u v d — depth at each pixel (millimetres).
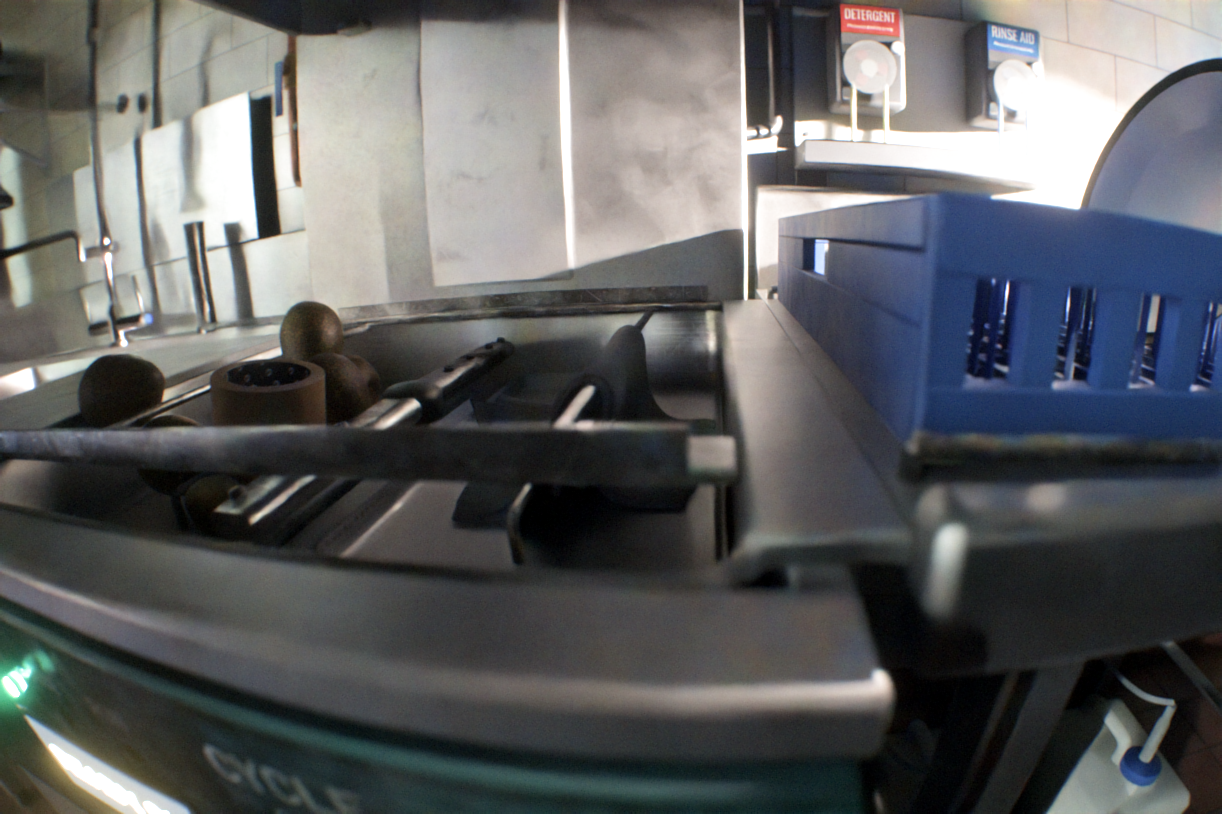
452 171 630
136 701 128
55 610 128
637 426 195
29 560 133
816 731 111
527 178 632
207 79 718
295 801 133
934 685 1085
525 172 629
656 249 667
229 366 377
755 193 753
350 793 126
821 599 142
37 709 156
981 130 713
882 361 246
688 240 662
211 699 124
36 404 367
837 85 652
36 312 857
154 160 737
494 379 714
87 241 792
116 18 652
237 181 756
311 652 118
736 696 112
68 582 126
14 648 137
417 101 609
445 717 117
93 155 650
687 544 343
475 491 405
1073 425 193
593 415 541
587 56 588
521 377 673
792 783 114
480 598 144
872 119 723
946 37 669
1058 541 133
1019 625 143
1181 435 191
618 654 124
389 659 118
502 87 593
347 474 214
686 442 195
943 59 681
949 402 193
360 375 507
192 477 378
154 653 125
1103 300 182
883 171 716
